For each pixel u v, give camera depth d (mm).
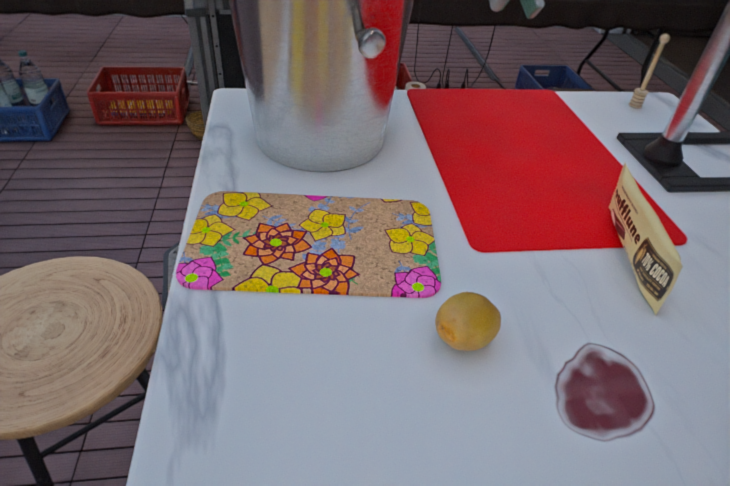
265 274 463
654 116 776
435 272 480
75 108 2523
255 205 538
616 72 3362
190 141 2362
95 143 2295
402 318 440
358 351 410
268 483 328
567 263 508
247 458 339
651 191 618
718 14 2146
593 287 485
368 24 484
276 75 519
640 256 477
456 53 3425
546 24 2079
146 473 327
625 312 463
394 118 714
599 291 481
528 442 361
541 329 441
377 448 350
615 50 3682
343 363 401
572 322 449
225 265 468
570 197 590
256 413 364
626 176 525
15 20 3343
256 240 497
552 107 768
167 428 351
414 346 418
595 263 511
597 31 3999
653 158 650
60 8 1818
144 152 2266
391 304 451
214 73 1096
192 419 357
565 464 351
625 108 791
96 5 1824
